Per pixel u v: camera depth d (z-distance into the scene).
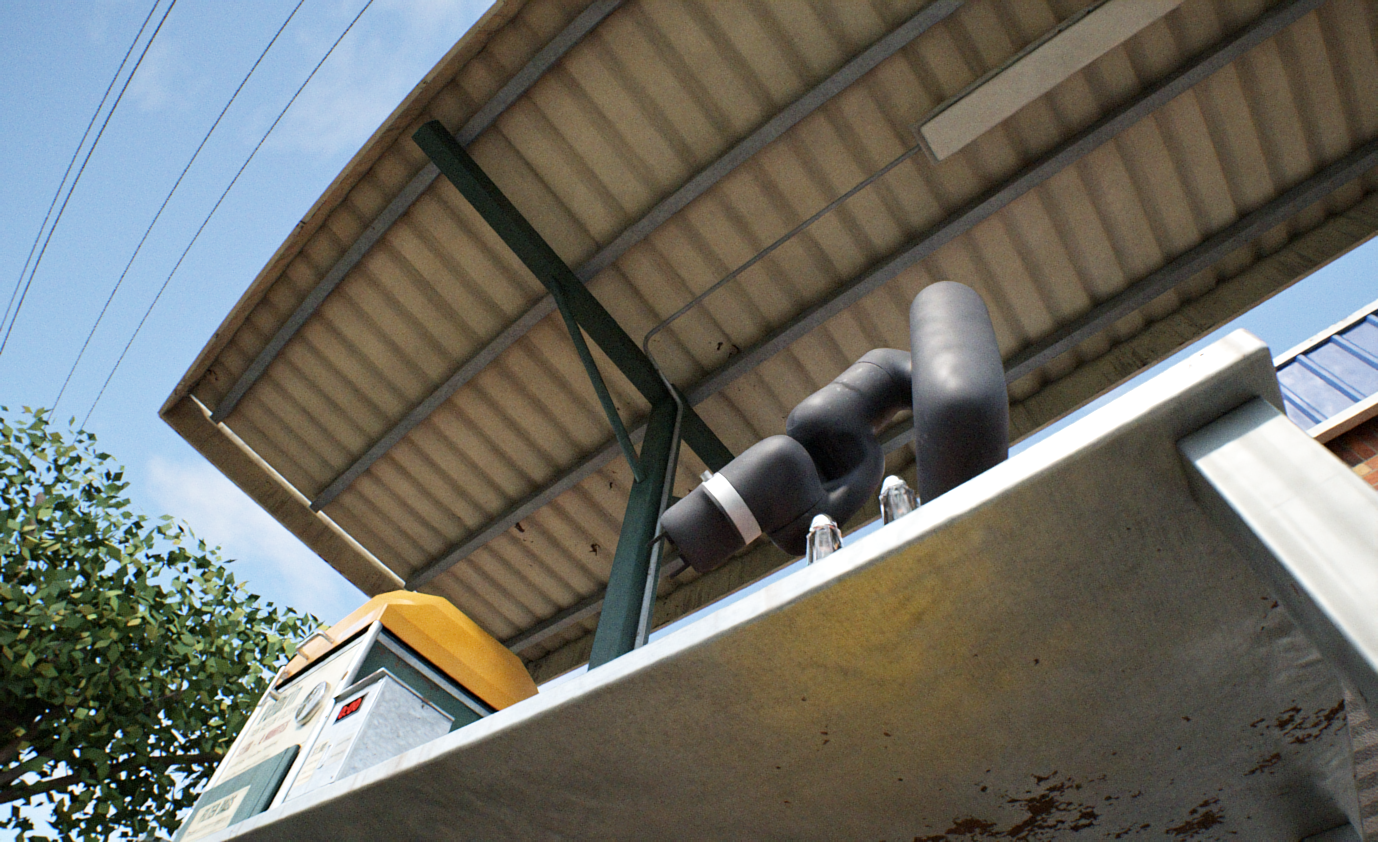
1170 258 2.133
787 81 1.937
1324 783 0.382
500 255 2.320
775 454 0.659
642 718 0.365
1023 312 2.270
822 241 2.199
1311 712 0.339
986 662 0.324
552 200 2.205
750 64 1.918
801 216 2.160
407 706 1.054
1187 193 2.010
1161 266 2.131
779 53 1.896
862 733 0.361
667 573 2.949
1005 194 1.996
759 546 2.919
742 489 0.651
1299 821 0.410
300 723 1.150
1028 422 2.349
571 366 2.515
